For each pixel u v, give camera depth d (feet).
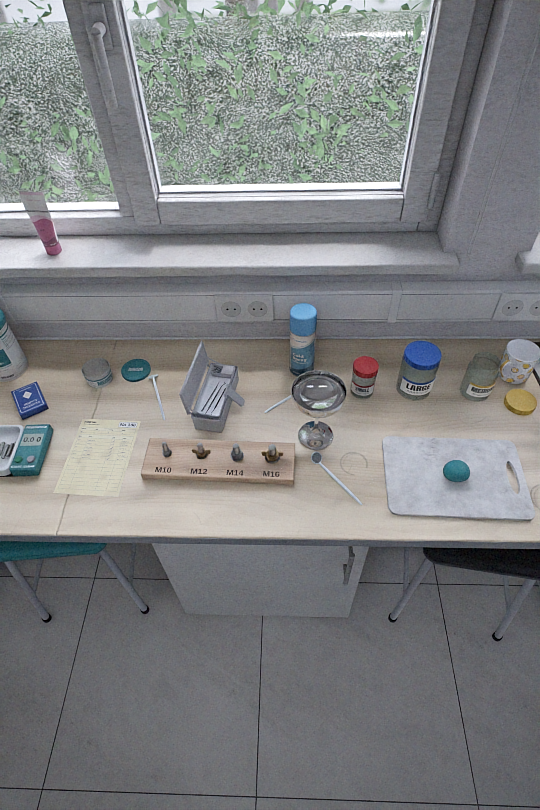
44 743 4.889
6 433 4.010
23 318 4.388
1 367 4.273
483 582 5.733
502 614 5.508
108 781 4.686
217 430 3.967
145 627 5.538
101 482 3.733
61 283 4.256
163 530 3.478
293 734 4.873
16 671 5.300
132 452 3.896
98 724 4.975
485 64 3.097
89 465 3.831
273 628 5.490
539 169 3.407
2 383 4.398
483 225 3.735
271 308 4.201
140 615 5.621
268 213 3.934
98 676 5.245
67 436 4.013
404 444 3.829
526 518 3.419
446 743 4.789
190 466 3.706
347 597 4.608
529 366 4.031
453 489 3.575
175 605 5.678
